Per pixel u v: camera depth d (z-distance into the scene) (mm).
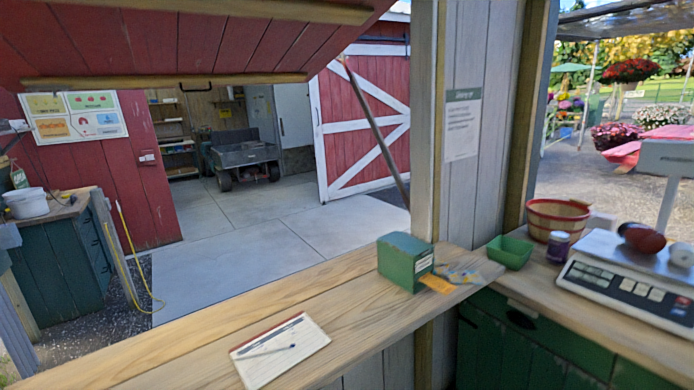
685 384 695
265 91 6246
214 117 7397
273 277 2810
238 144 6152
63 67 1007
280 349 683
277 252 3273
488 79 1215
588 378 908
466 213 1342
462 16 1057
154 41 963
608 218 1418
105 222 2265
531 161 1402
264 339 722
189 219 4442
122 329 2291
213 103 7317
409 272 834
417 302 818
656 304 832
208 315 827
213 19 910
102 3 719
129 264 3264
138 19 836
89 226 2623
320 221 4020
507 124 1361
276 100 6118
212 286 2740
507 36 1219
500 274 948
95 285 2456
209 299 2558
